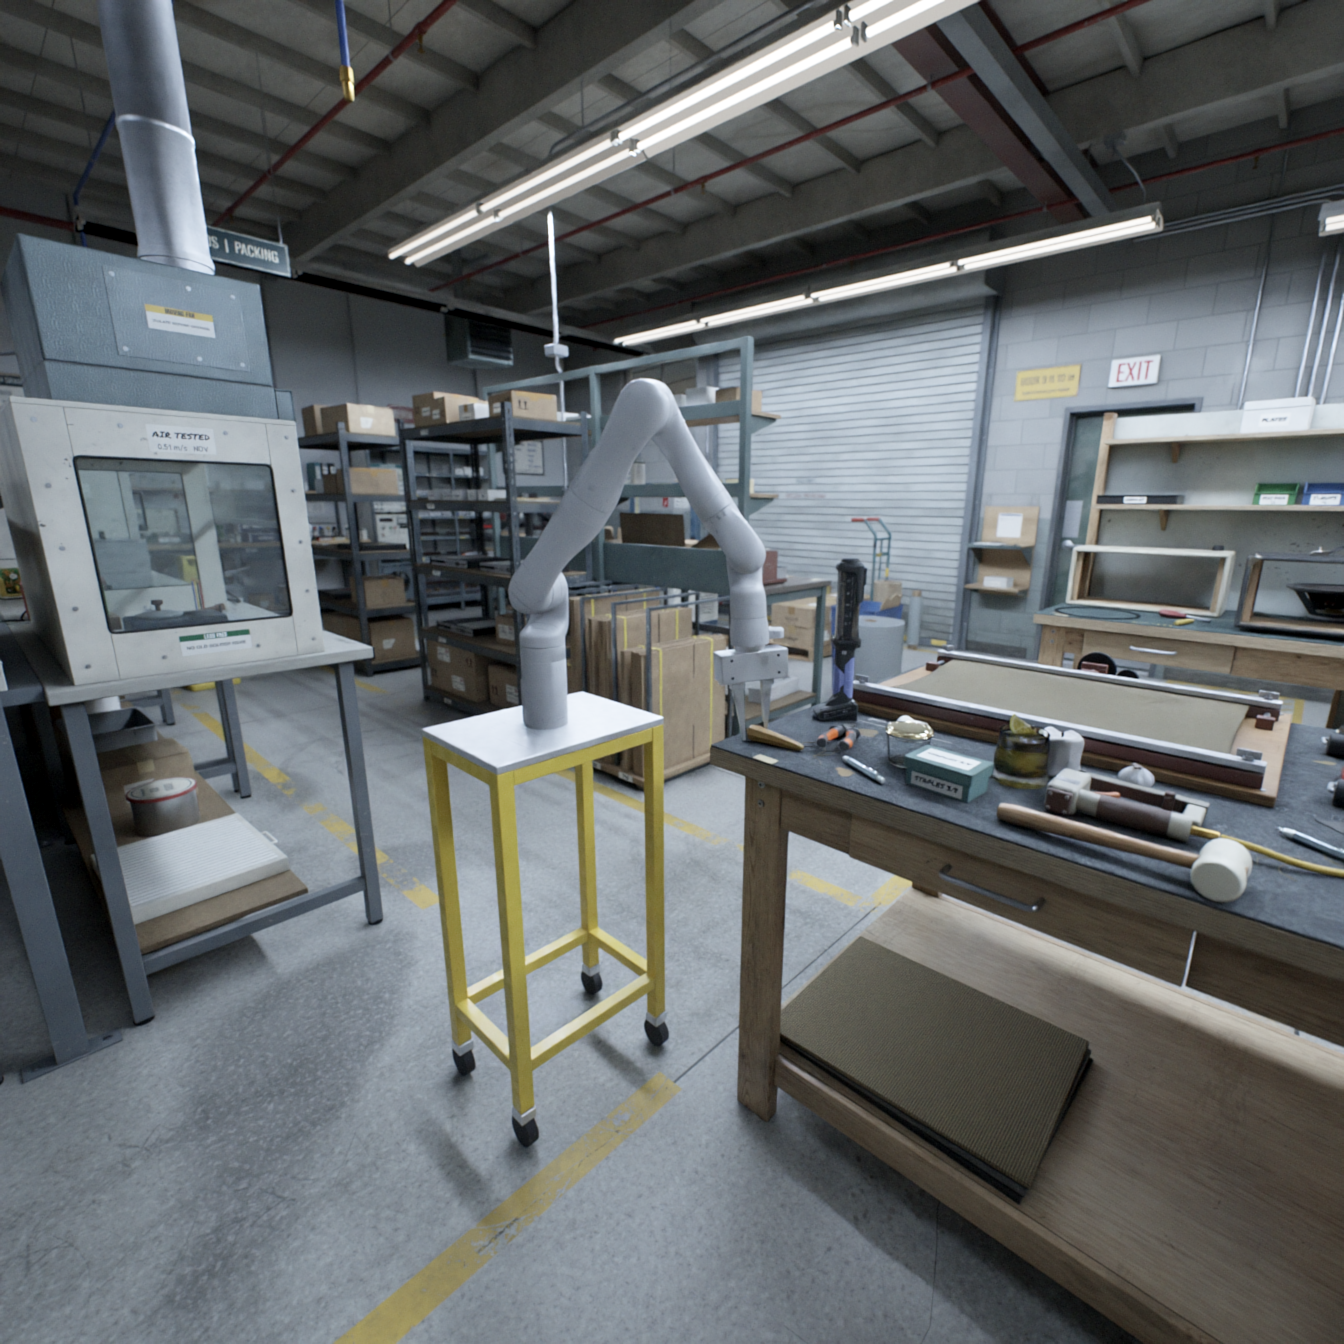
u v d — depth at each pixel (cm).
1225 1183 119.9
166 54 166.2
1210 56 369.7
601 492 123.4
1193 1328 98.6
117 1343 108.8
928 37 313.8
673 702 327.5
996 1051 143.8
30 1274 118.3
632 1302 115.2
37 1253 121.6
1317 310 446.4
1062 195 470.9
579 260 724.2
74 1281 117.4
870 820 115.4
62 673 164.8
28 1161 138.5
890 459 654.2
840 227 607.9
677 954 204.7
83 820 243.9
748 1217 129.2
